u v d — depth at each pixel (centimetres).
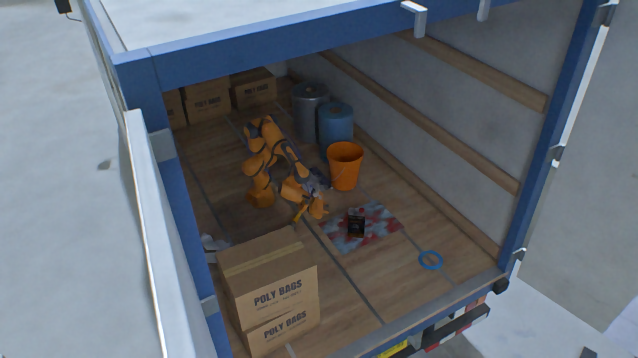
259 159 292.5
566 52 188.1
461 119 258.9
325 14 114.6
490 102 235.1
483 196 263.4
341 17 116.4
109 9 125.5
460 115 258.6
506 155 237.1
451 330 272.4
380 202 314.1
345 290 257.4
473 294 257.2
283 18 113.3
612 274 213.8
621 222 199.7
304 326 232.2
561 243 229.2
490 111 237.1
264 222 302.3
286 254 213.0
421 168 310.3
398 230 292.7
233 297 197.2
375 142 351.2
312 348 230.0
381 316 243.4
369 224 297.5
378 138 348.4
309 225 298.7
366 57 326.3
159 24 114.6
